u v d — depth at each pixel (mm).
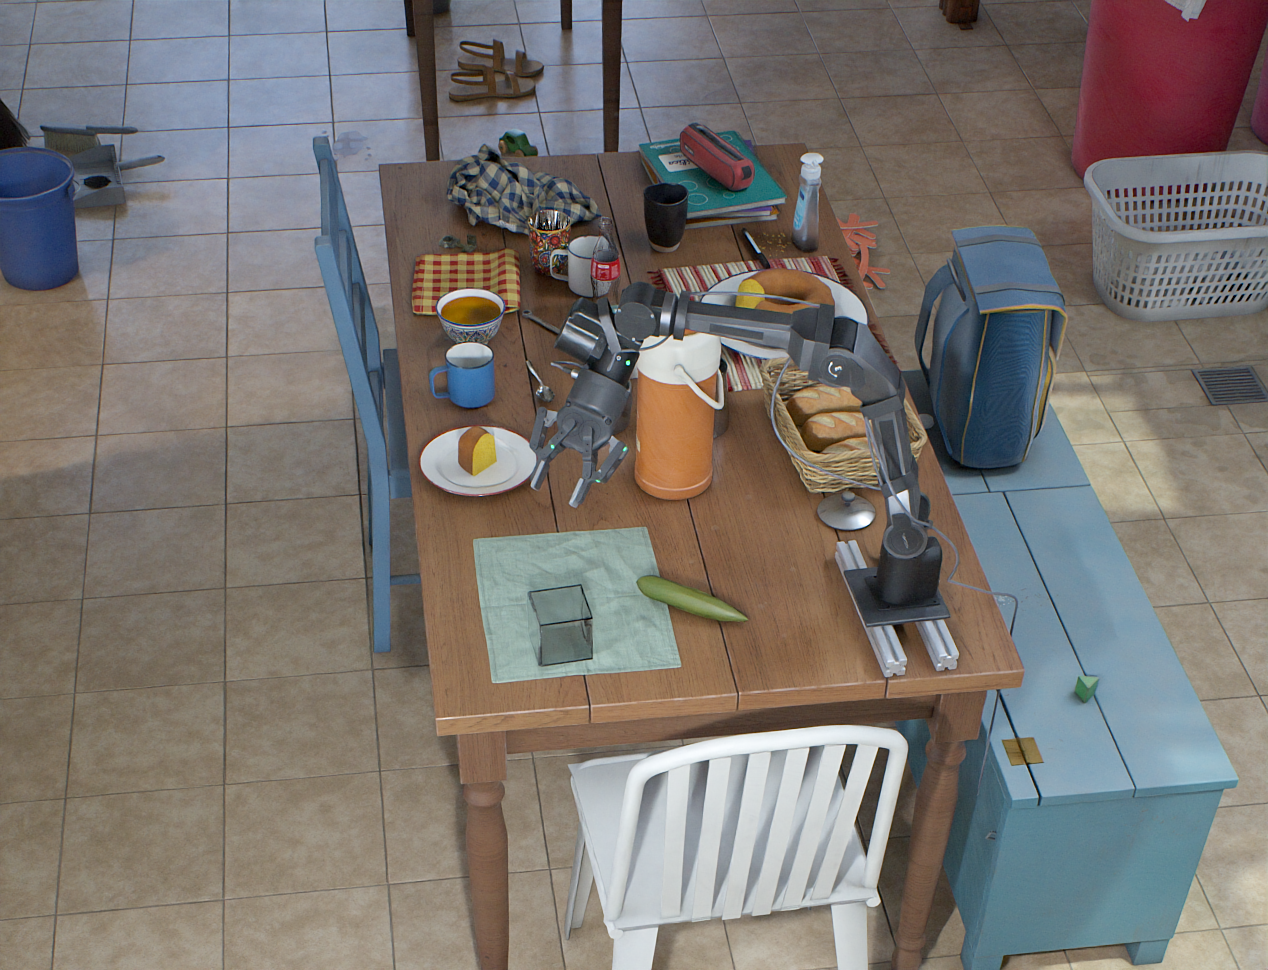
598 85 5618
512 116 5476
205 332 4678
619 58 4893
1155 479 4349
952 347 3475
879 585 2746
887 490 2606
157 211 5069
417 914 3412
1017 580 3352
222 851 3507
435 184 3629
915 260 4982
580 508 2953
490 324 3193
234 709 3765
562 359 3233
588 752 3704
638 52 5771
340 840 3531
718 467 3033
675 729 2806
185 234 4992
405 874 3477
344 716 3758
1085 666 3201
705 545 2897
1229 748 3749
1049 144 5428
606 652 2724
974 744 3158
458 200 3526
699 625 2770
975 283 3361
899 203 5181
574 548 2883
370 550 4113
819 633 2763
